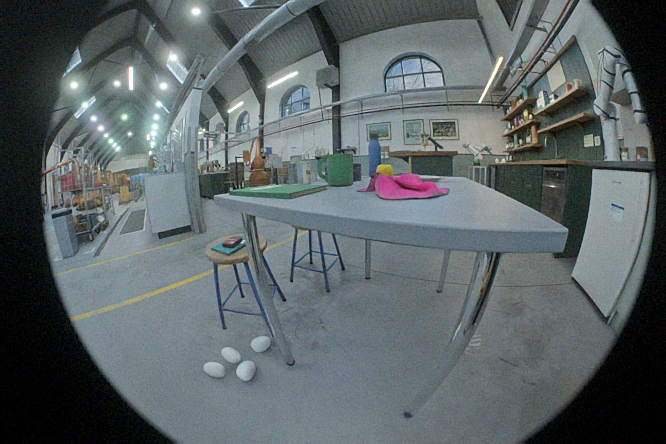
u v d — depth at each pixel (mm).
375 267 1363
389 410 293
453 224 150
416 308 851
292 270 1154
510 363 312
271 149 6990
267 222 2630
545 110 1305
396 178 395
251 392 322
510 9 1176
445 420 195
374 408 309
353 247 1766
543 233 99
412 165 1657
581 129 749
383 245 1781
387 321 780
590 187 623
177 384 197
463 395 273
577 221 728
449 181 628
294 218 240
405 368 478
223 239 775
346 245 1819
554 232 93
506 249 120
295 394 360
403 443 146
